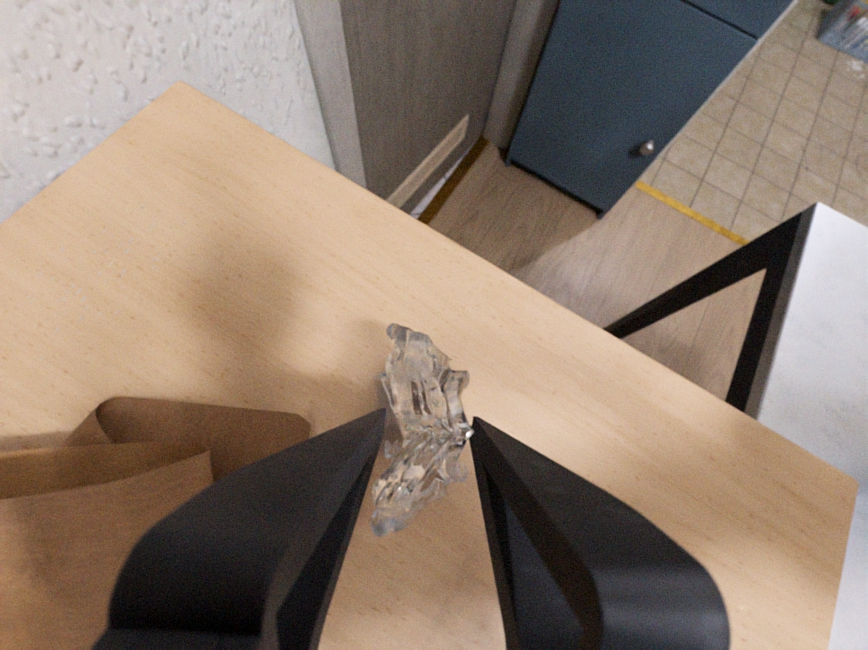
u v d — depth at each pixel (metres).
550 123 1.078
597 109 0.975
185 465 0.125
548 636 0.078
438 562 0.159
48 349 0.168
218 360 0.174
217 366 0.173
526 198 1.293
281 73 0.302
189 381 0.170
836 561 0.176
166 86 0.232
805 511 0.182
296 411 0.171
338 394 0.175
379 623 0.150
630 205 1.332
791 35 1.722
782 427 0.307
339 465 0.078
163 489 0.120
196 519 0.054
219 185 0.201
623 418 0.186
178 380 0.170
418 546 0.160
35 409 0.160
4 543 0.108
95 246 0.184
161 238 0.189
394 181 0.978
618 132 0.996
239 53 0.262
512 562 0.089
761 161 1.464
